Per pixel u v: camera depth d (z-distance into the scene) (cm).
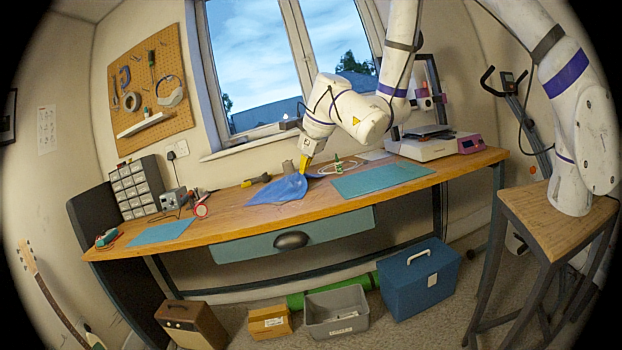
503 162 63.6
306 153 70.9
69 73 62.8
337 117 54.6
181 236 61.9
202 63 119.0
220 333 98.4
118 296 74.7
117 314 81.2
